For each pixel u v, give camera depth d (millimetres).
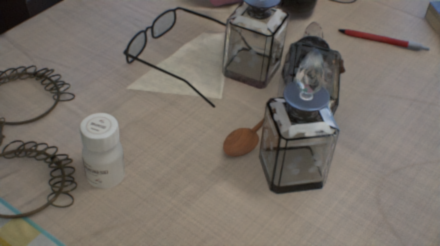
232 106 749
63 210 618
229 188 651
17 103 733
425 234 619
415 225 626
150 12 895
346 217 630
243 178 662
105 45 829
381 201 648
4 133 695
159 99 752
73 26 858
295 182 638
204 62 812
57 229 600
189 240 598
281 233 610
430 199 654
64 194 633
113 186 643
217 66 807
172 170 666
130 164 669
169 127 716
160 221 614
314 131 593
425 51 857
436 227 626
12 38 825
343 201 645
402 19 916
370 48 856
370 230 619
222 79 788
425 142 719
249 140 704
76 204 624
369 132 727
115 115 727
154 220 614
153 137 702
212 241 599
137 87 767
